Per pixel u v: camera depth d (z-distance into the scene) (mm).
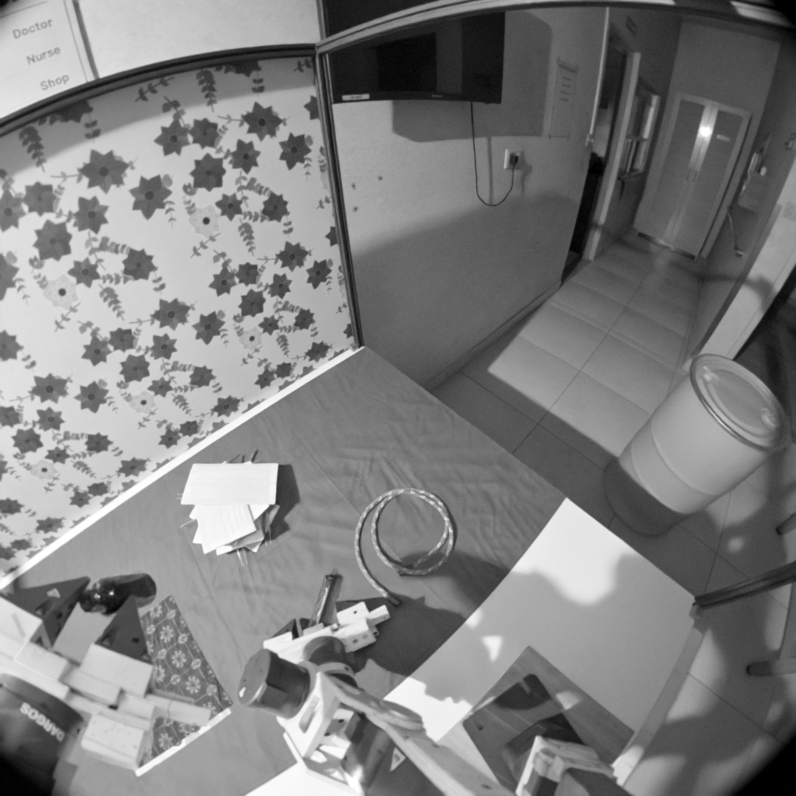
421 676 362
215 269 512
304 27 487
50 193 267
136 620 158
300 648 324
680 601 367
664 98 2440
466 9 209
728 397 773
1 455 347
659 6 110
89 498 520
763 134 1533
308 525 540
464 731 295
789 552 880
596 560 451
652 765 511
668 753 522
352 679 273
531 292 2206
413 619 422
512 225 1543
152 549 497
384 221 993
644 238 3634
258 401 745
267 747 284
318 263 657
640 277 2807
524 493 555
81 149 268
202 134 370
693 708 608
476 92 806
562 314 2353
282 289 632
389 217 996
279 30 463
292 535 527
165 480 606
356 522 541
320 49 367
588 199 2744
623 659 331
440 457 624
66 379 402
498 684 336
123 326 441
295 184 522
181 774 234
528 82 1018
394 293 1219
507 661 364
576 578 436
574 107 1334
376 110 737
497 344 2133
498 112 1022
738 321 1396
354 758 163
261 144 439
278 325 673
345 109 683
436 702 334
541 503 537
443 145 960
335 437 673
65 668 91
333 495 580
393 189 941
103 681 101
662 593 386
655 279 2787
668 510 989
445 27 601
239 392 691
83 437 464
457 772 113
